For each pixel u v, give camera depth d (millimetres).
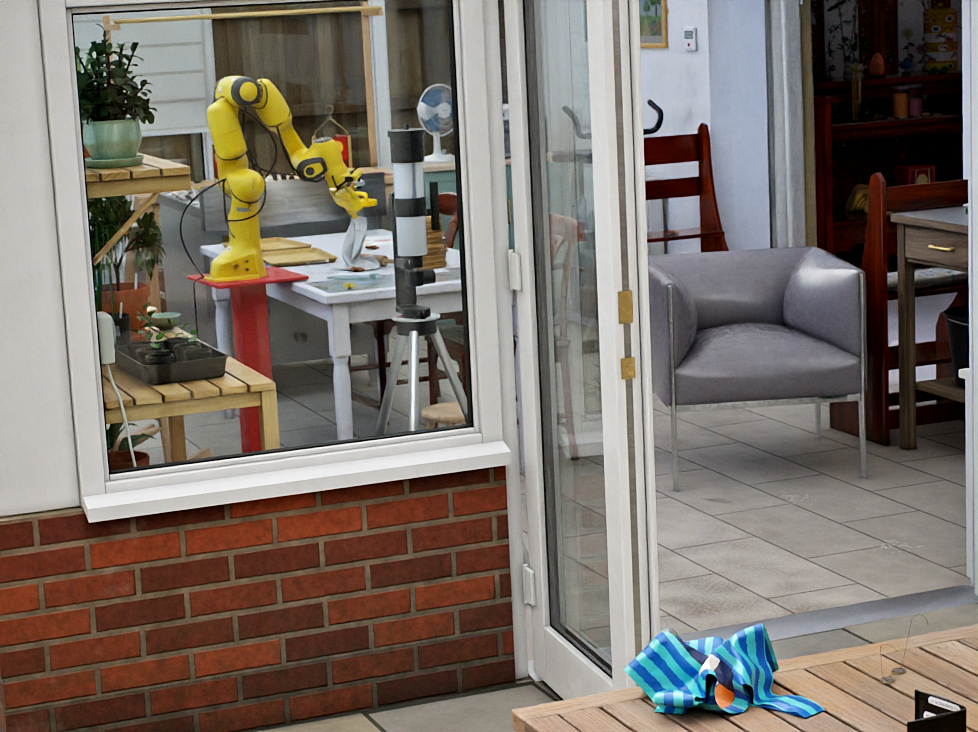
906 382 7698
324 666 5210
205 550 5051
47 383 4879
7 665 4913
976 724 2903
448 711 5234
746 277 7739
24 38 4743
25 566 4894
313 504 5135
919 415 7859
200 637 5079
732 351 7295
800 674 3139
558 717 3008
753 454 7796
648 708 3027
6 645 4905
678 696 2951
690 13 10034
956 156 12014
